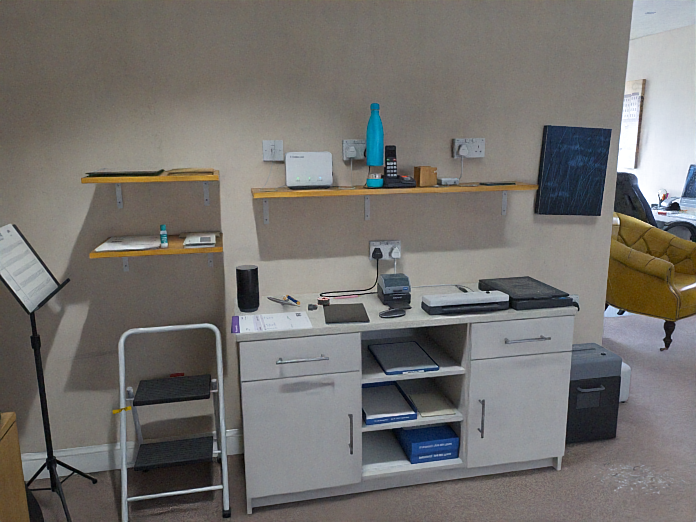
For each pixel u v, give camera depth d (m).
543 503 2.331
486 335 2.319
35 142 2.275
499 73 2.619
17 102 2.234
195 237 2.259
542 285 2.550
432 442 2.429
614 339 4.190
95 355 2.495
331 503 2.339
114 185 2.369
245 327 2.167
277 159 2.470
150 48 2.293
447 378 2.568
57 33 2.215
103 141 2.326
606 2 2.658
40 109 2.255
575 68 2.693
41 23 2.197
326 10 2.404
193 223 2.468
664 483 2.463
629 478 2.499
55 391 2.491
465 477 2.508
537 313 2.346
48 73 2.236
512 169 2.730
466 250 2.766
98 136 2.319
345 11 2.421
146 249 2.131
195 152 2.410
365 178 2.587
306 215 2.565
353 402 2.255
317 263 2.622
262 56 2.388
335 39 2.436
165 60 2.313
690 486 2.443
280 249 2.572
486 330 2.315
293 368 2.172
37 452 2.525
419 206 2.670
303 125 2.481
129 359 2.530
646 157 6.200
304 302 2.492
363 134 2.544
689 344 4.082
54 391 2.490
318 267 2.627
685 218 5.133
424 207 2.676
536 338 2.327
